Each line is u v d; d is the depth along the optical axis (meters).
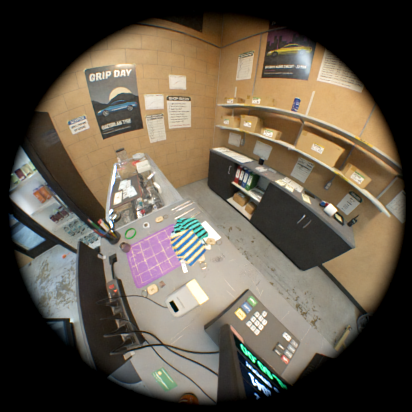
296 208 0.951
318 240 0.810
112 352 0.082
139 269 0.370
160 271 0.379
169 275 0.376
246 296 0.306
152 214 0.591
